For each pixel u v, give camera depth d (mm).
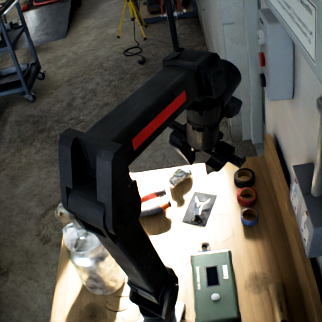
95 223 463
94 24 4115
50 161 2470
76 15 4475
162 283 649
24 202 2229
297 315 695
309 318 663
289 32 352
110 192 431
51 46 3883
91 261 728
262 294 747
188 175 1010
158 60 3214
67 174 466
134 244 532
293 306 711
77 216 482
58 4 4282
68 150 451
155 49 3378
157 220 941
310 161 698
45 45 3941
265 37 683
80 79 3207
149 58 3268
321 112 510
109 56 3432
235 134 2282
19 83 3017
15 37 2812
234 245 850
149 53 3339
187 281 803
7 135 2790
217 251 807
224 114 711
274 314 686
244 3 1711
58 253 1914
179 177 1001
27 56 3823
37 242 1987
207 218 918
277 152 1009
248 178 991
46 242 1979
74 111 2855
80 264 730
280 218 880
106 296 805
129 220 475
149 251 572
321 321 607
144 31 3720
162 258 857
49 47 3874
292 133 813
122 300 792
